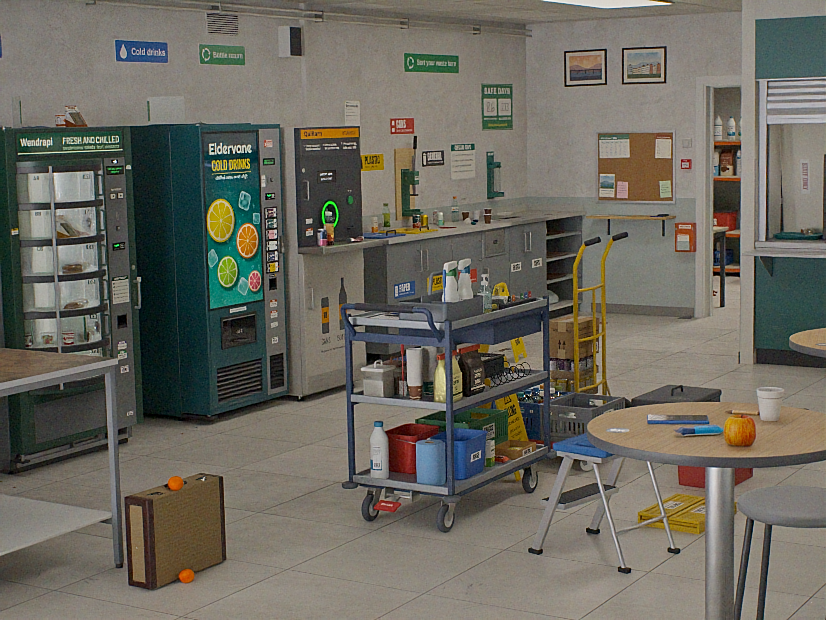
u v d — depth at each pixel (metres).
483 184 13.348
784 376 10.264
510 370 7.315
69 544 6.511
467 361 6.675
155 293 9.116
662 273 13.451
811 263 10.478
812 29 10.230
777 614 5.399
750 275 10.691
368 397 6.634
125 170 8.299
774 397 3.703
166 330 9.104
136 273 8.416
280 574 6.010
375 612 5.519
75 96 8.987
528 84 13.942
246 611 5.563
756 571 5.911
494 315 6.707
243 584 5.890
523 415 7.785
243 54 10.336
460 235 11.843
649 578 5.852
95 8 9.095
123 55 9.319
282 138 9.525
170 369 9.125
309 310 9.641
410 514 6.887
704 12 12.823
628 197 13.522
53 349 7.756
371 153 11.774
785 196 11.093
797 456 3.360
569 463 6.033
